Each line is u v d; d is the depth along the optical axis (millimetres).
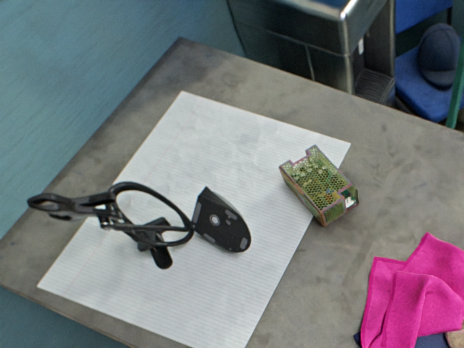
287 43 820
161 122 661
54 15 540
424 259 576
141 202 609
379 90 1080
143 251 528
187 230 527
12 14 499
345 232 594
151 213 603
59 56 565
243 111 670
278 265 575
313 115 669
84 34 583
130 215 601
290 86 690
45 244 585
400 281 549
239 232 531
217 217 524
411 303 527
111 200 443
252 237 590
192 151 642
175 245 533
